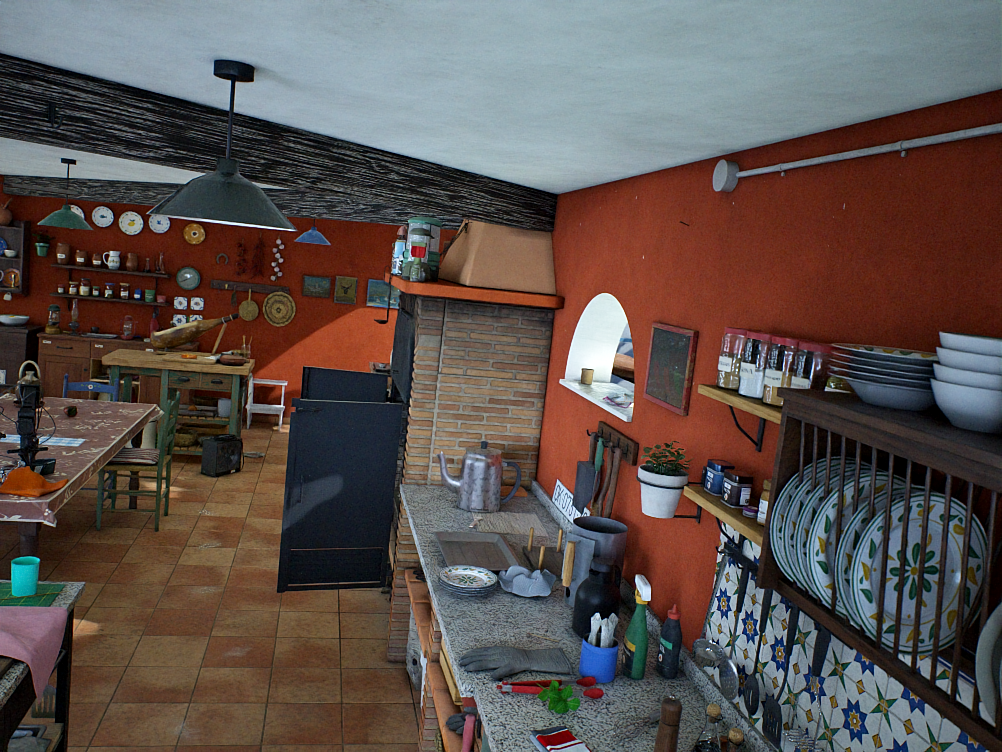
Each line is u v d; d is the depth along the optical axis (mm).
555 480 3899
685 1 1183
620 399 3259
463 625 2573
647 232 3019
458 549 3245
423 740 3274
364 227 9415
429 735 3275
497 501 3799
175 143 2528
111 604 4538
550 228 4264
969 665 1294
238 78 1947
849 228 1847
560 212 4188
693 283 2607
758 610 2070
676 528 2585
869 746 1636
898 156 1705
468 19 1384
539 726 2048
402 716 3744
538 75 1726
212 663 4028
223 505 6420
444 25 1435
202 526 5906
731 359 2078
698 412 2501
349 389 5198
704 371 2484
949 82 1449
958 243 1523
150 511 5683
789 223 2090
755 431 2170
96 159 5273
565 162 3021
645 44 1418
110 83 2344
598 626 2325
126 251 8980
